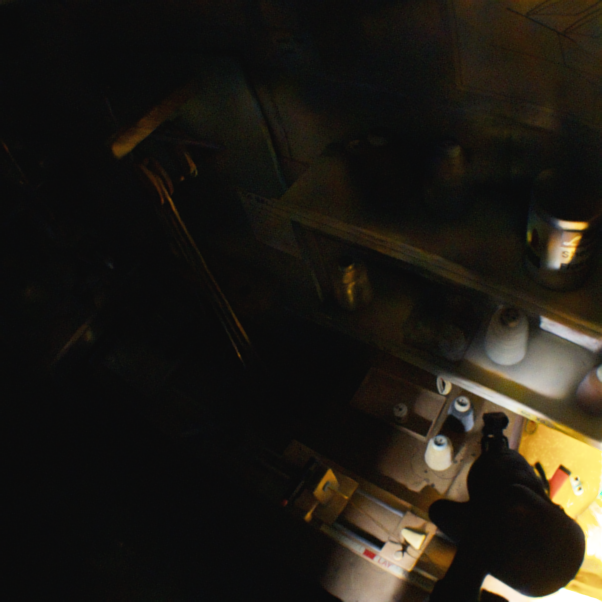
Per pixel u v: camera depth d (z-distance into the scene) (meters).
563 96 0.533
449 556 1.013
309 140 0.906
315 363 1.680
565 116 0.554
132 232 1.868
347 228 0.740
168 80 0.932
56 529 2.156
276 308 1.611
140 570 1.985
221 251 1.426
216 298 1.188
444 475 1.140
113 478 2.259
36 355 1.747
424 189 0.706
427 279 1.026
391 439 1.218
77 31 1.010
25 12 1.042
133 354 1.832
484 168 0.720
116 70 0.999
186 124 1.023
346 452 1.224
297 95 0.829
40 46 1.155
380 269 1.068
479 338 0.934
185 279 1.431
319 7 0.650
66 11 0.951
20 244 2.142
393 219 0.744
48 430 2.480
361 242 0.747
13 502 2.276
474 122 0.665
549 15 0.454
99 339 2.449
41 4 0.978
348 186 0.801
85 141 1.477
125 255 1.920
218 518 2.064
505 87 0.579
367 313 1.017
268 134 0.917
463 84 0.615
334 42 0.692
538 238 0.577
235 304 1.346
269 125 0.935
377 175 0.705
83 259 1.435
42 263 2.013
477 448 1.156
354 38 0.666
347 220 0.762
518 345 0.833
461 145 0.713
